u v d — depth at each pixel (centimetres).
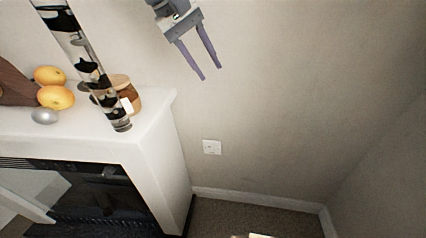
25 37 56.5
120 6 46.6
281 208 101.8
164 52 52.4
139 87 59.4
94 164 56.9
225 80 55.3
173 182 71.7
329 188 85.1
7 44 58.9
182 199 85.5
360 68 48.3
